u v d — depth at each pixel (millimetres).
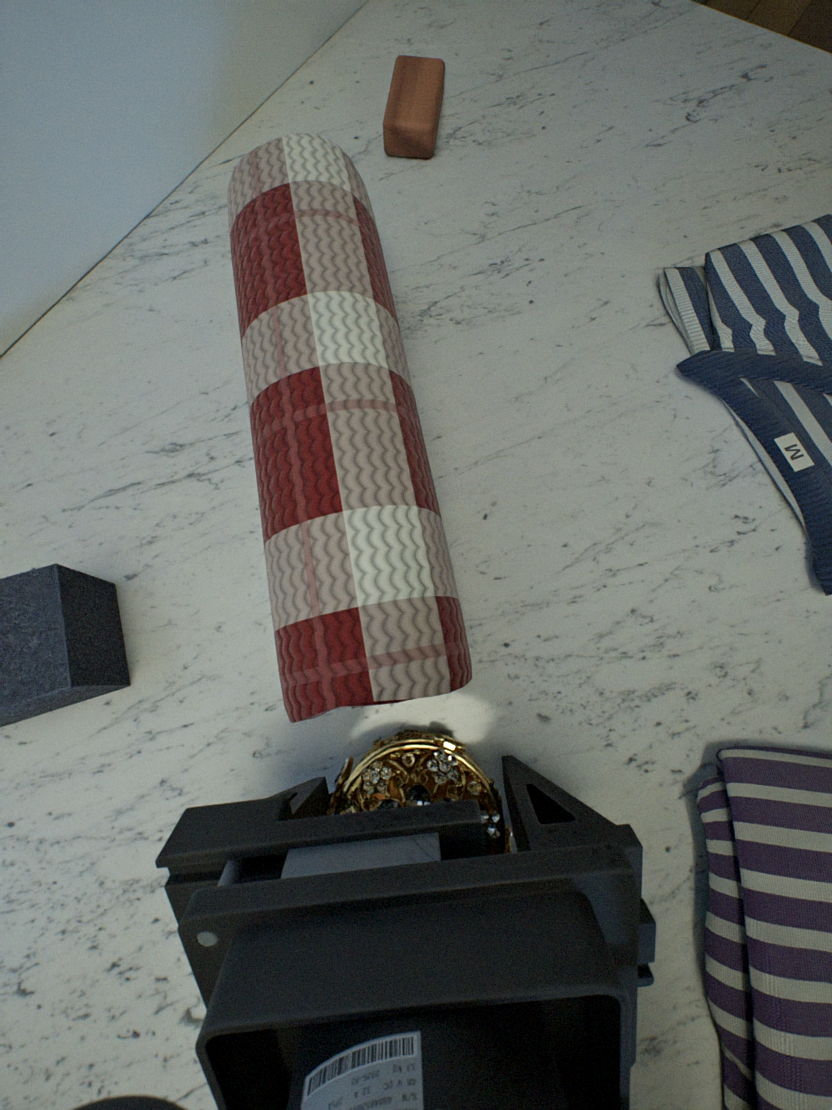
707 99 293
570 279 256
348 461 150
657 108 291
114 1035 167
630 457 227
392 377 168
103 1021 168
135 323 248
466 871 102
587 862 100
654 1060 165
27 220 221
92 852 182
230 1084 92
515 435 230
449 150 281
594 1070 109
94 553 214
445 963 88
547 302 252
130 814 185
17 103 197
